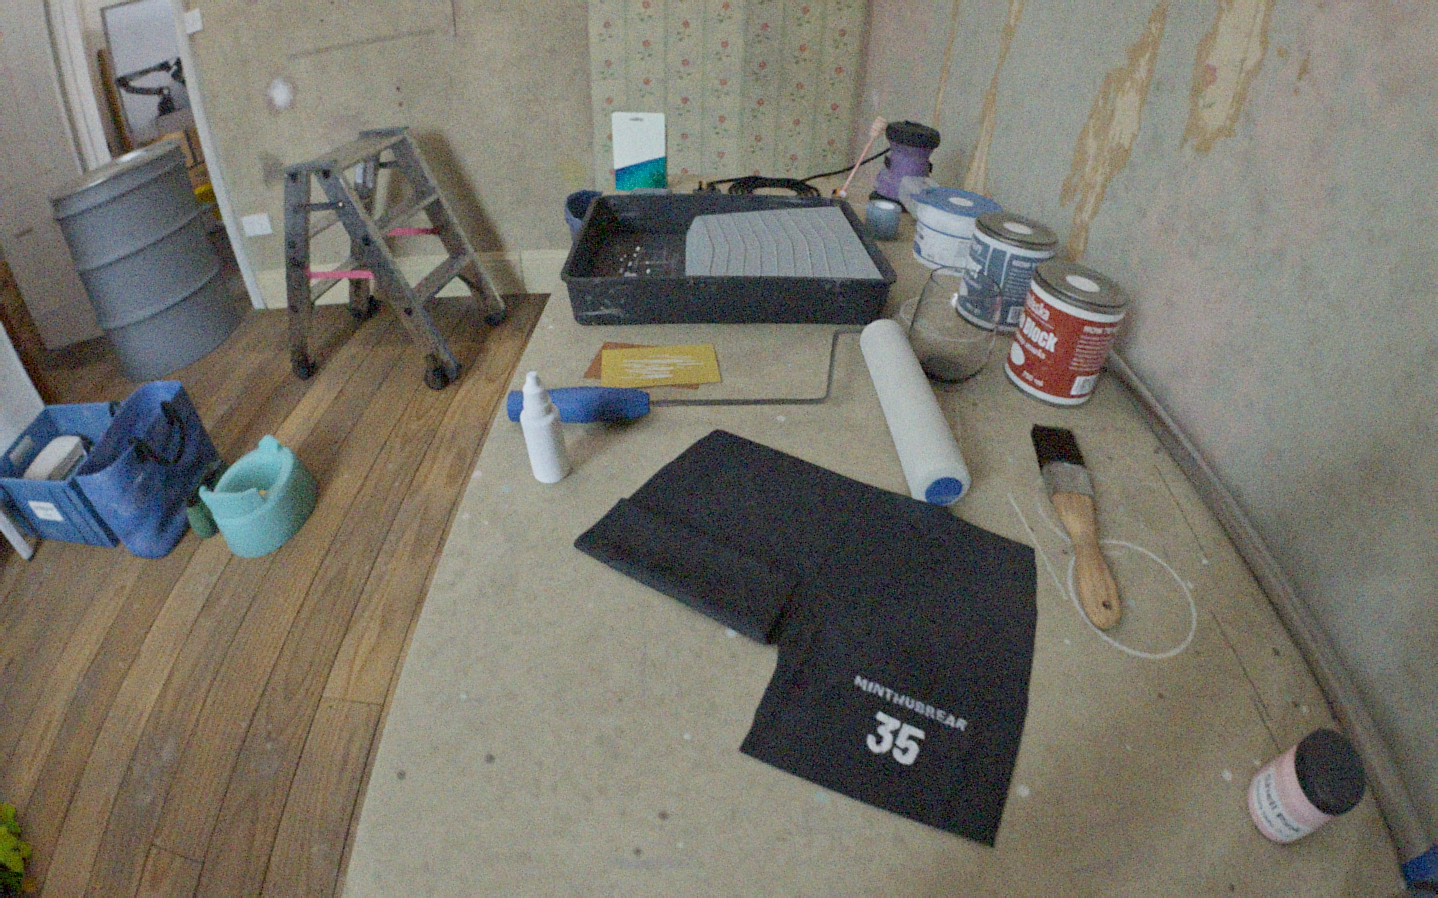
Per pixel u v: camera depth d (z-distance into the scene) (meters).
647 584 0.410
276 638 1.157
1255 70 0.435
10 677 0.878
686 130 2.063
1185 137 0.559
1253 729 0.331
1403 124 0.288
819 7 1.791
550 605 0.398
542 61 1.852
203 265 1.939
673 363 0.623
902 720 0.345
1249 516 0.506
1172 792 0.304
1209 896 0.251
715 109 2.018
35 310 1.920
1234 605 0.415
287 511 1.359
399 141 1.740
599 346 0.646
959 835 0.291
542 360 0.622
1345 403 0.389
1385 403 0.347
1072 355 0.567
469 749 0.316
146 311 1.742
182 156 1.726
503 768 0.310
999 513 0.486
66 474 1.298
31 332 1.973
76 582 1.148
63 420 1.350
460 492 1.556
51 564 1.170
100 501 1.093
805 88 1.981
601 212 0.854
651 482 0.491
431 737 0.318
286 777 0.929
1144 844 0.281
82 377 1.899
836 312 0.690
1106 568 0.422
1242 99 0.462
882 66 1.743
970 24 1.088
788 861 0.284
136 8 1.942
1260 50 0.421
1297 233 0.426
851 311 0.691
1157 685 0.363
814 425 0.561
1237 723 0.336
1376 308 0.350
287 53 1.667
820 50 1.891
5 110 1.290
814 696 0.355
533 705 0.342
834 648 0.383
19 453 1.218
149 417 1.362
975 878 0.275
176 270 1.797
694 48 1.869
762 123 2.061
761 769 0.323
